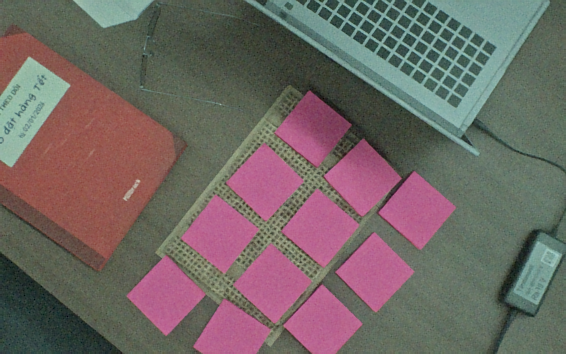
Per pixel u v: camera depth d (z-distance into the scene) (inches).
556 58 41.25
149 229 40.20
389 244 40.21
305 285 39.49
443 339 39.75
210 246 39.65
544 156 40.72
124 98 40.88
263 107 40.88
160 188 40.42
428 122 31.66
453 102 40.27
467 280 40.06
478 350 39.71
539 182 40.59
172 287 39.46
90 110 40.17
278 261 39.59
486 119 40.90
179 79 41.00
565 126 40.89
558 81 41.13
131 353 39.57
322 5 40.76
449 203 40.05
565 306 39.96
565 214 40.43
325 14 40.68
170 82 40.98
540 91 41.07
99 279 39.93
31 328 50.68
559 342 39.78
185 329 39.71
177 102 40.88
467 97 40.33
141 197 39.74
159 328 39.33
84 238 39.51
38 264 39.99
